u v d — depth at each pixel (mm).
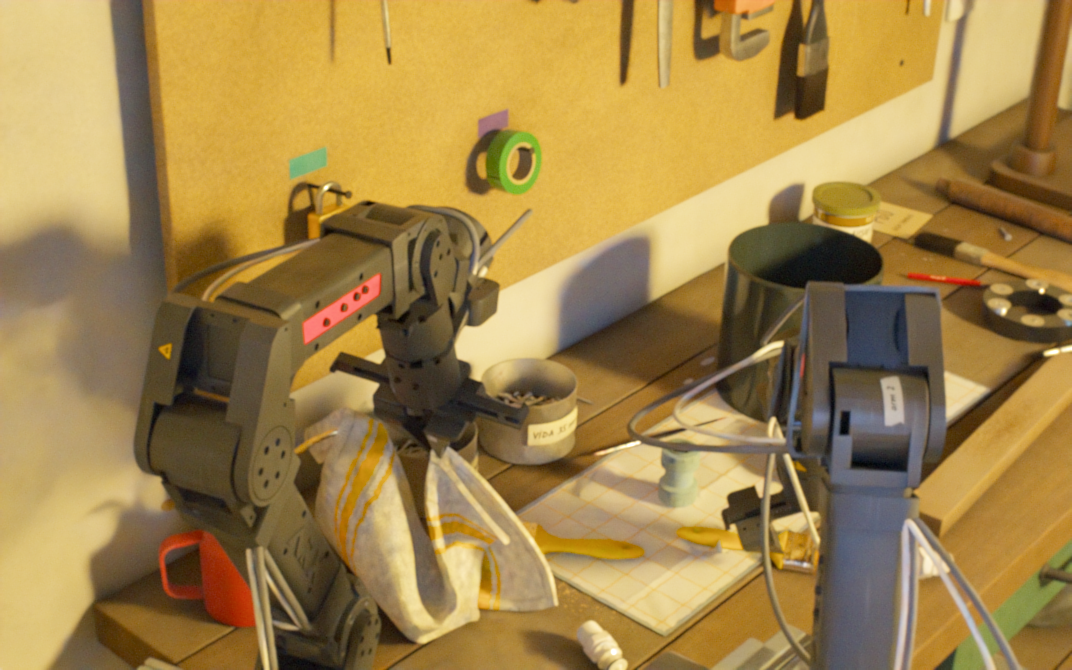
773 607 1238
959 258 2159
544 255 1788
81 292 1381
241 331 1045
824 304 1104
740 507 1481
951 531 1637
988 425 1767
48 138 1304
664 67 1745
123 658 1504
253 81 1394
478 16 1577
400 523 1446
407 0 1498
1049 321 1969
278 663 1299
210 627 1483
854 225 2119
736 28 1824
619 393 1853
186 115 1352
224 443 1037
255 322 1034
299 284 1109
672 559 1585
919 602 1538
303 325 1084
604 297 1970
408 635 1450
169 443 1049
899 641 1079
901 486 1071
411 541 1455
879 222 2256
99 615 1505
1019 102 2669
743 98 1979
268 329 1029
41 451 1407
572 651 1467
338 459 1450
